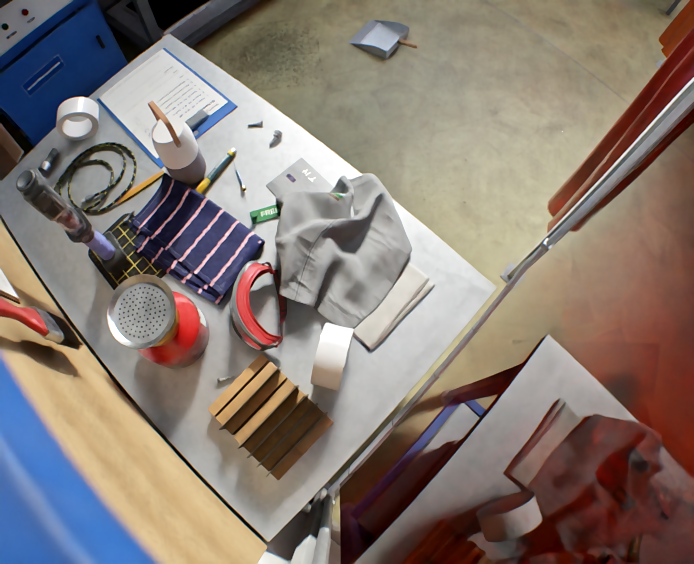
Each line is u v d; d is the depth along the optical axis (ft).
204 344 2.779
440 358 5.721
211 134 3.268
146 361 2.811
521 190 6.377
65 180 3.181
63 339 1.844
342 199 2.956
